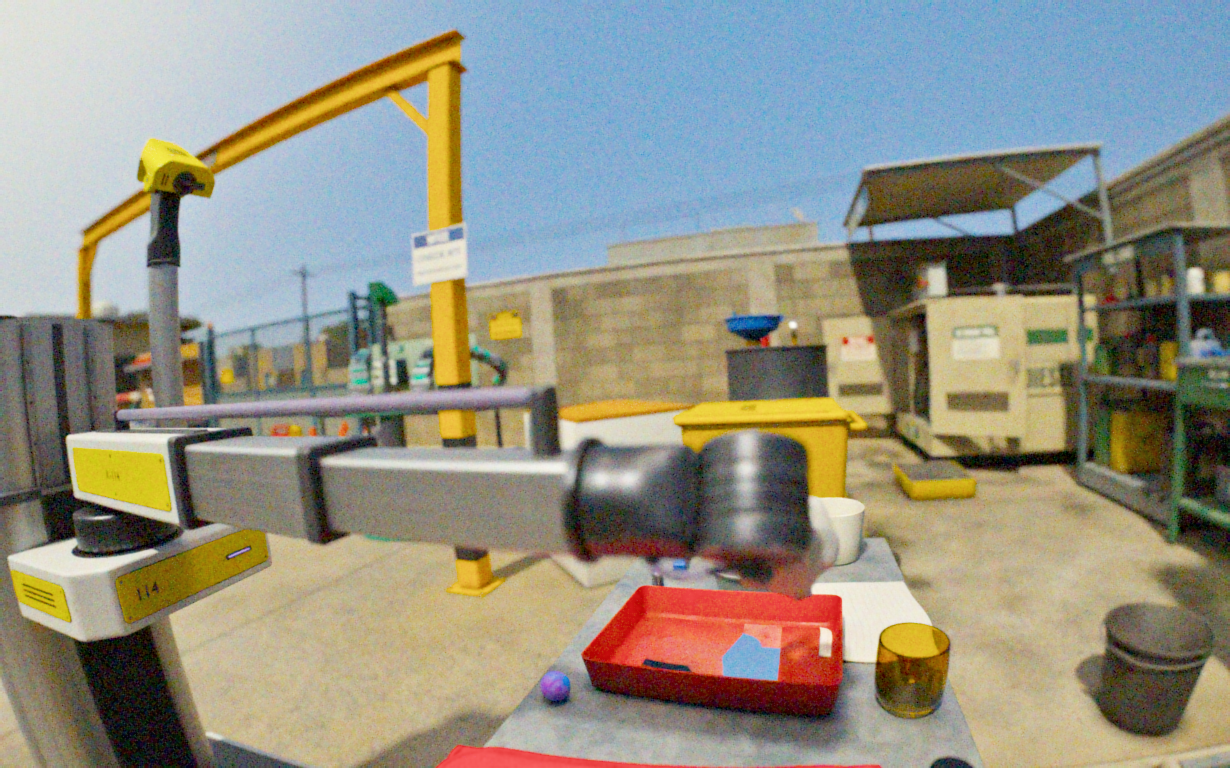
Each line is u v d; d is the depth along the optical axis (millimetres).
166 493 428
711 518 280
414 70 2275
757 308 5751
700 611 745
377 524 355
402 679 1558
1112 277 3109
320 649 1721
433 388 3355
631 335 6210
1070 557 1946
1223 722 793
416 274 2261
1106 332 3264
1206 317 2140
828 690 478
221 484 405
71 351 587
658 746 478
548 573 2495
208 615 1913
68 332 581
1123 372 2505
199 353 3609
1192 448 1903
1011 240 4844
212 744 836
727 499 277
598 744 486
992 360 3358
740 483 277
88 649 546
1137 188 2639
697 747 471
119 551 505
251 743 1149
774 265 5663
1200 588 1399
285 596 2181
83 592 433
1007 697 1178
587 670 585
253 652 1650
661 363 6129
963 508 2860
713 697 529
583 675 621
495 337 6753
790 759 437
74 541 536
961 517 2712
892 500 3211
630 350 6228
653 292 6091
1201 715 848
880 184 3888
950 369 3596
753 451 282
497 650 1766
